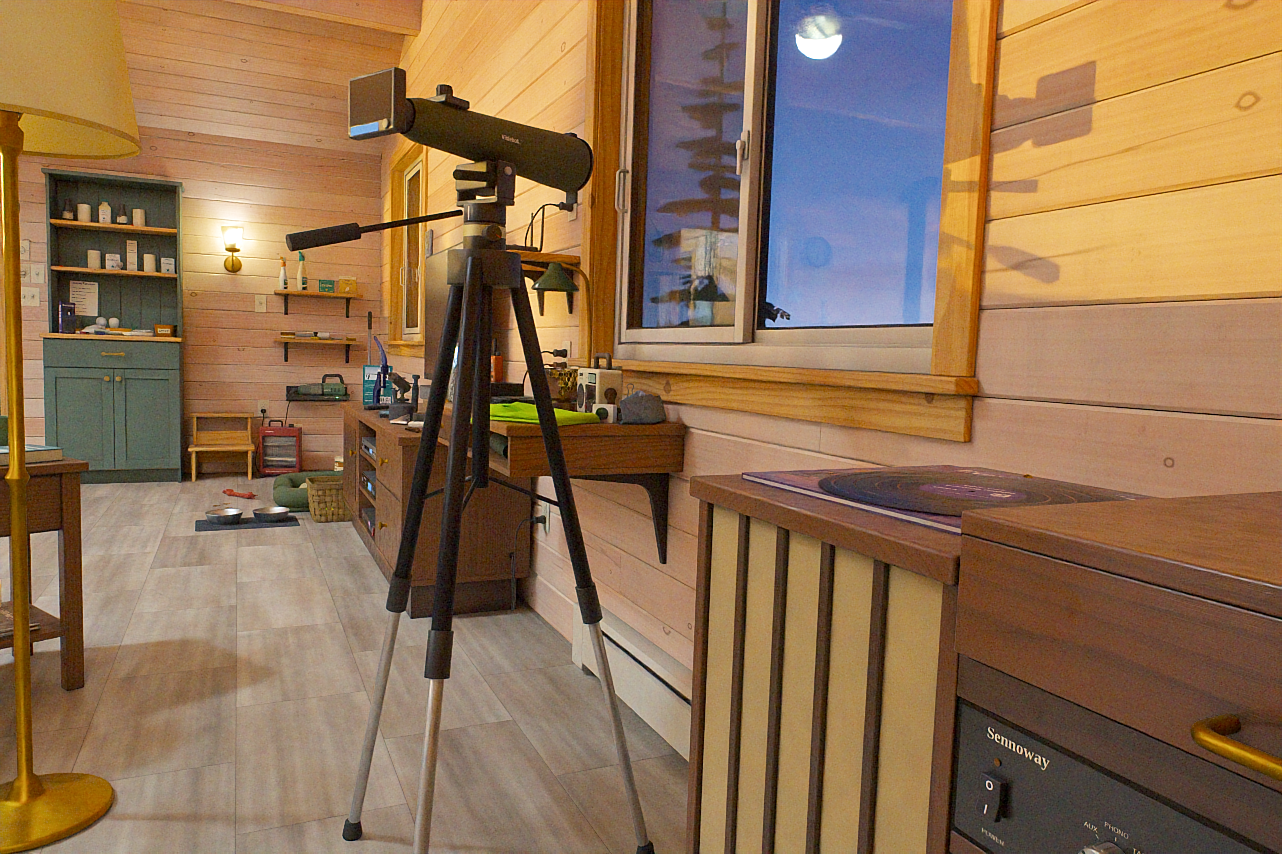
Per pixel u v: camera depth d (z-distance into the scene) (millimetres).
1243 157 878
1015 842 587
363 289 6167
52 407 5074
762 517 843
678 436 1969
